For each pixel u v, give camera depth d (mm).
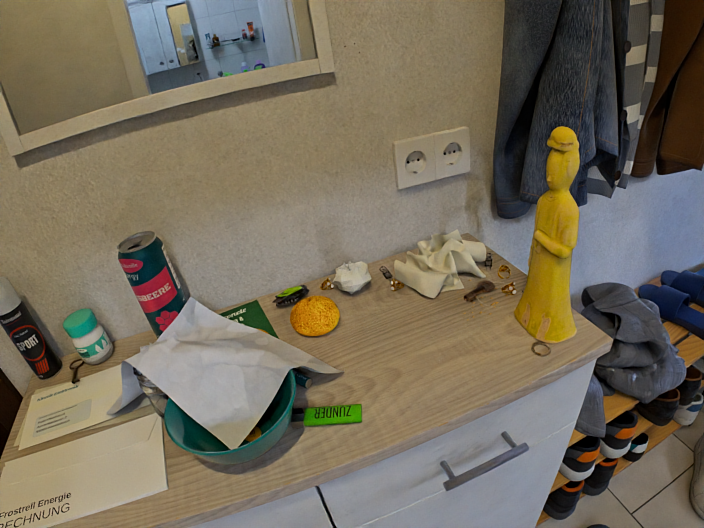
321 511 443
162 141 524
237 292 669
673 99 673
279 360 435
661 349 761
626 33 491
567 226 424
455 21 583
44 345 535
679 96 659
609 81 523
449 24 582
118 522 347
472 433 472
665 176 938
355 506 462
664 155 719
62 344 597
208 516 363
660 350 764
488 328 532
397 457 439
